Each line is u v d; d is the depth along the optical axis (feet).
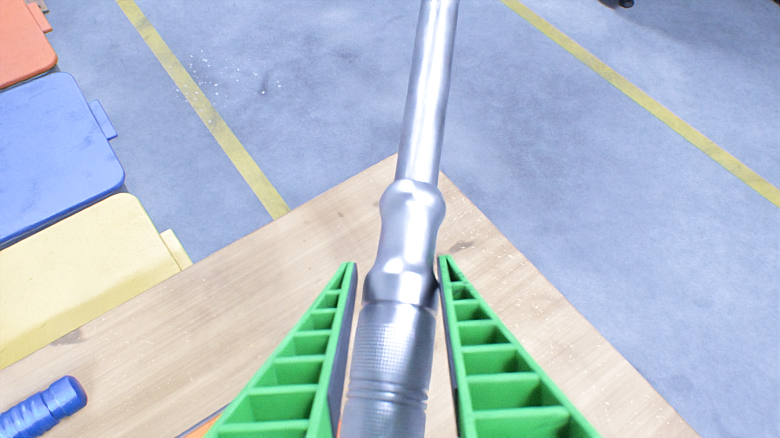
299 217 1.727
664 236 4.753
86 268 2.727
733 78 5.767
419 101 0.728
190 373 1.466
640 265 4.606
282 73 5.913
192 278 1.618
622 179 5.087
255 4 6.554
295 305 1.566
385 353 0.600
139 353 1.497
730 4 6.415
